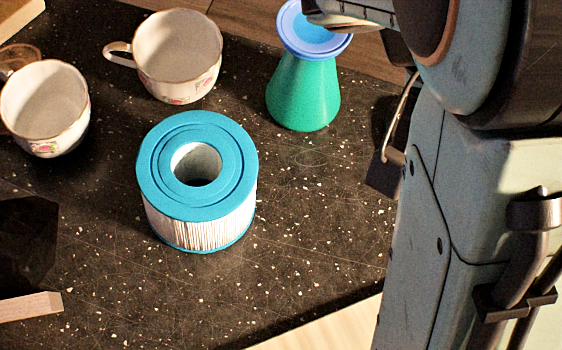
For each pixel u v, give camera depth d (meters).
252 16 1.966
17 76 0.726
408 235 0.212
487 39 0.125
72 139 0.721
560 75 0.126
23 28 0.829
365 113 0.806
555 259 0.165
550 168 0.150
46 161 0.761
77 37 0.827
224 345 0.693
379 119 0.804
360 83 0.821
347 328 0.688
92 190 0.750
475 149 0.154
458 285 0.176
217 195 0.666
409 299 0.216
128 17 0.841
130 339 0.689
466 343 0.192
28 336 0.683
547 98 0.131
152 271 0.719
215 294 0.713
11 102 0.737
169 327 0.697
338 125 0.798
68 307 0.698
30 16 0.827
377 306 0.698
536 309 0.176
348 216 0.755
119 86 0.803
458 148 0.165
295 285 0.722
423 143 0.193
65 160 0.762
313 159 0.779
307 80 0.723
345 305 0.716
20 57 0.812
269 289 0.718
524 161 0.147
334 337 0.684
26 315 0.620
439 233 0.183
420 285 0.204
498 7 0.120
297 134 0.790
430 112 0.184
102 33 0.831
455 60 0.136
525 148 0.144
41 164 0.759
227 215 0.666
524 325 0.181
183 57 0.810
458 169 0.167
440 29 0.135
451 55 0.137
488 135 0.154
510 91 0.128
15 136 0.704
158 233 0.726
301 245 0.739
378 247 0.743
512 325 0.189
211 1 1.980
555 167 0.150
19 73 0.726
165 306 0.705
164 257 0.726
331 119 0.787
